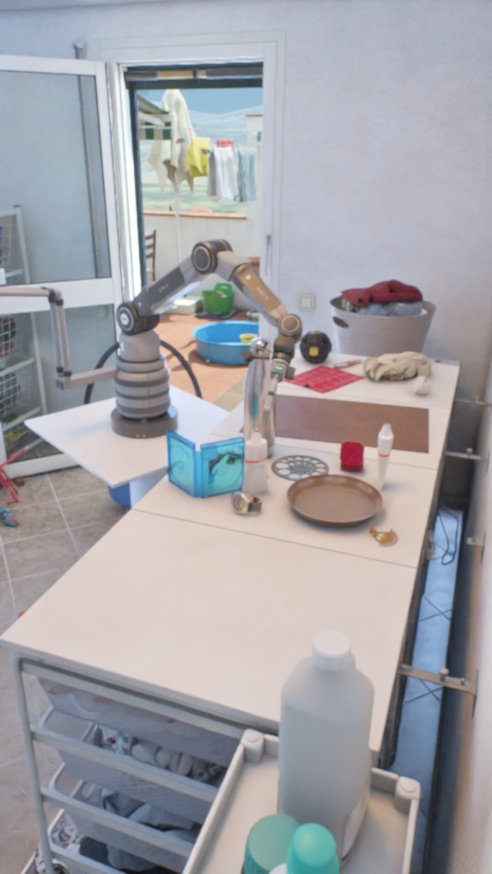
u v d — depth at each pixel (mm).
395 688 1322
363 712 673
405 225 3008
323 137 2987
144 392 1878
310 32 2845
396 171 2935
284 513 1397
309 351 2302
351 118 2916
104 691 1035
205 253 1558
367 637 1049
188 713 985
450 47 2690
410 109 2823
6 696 2275
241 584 1172
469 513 2685
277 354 1470
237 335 6285
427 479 1543
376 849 783
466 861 802
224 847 784
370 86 2843
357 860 771
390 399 2024
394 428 1813
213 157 5292
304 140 3020
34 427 1987
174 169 6899
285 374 1466
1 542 3143
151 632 1057
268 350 1502
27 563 2987
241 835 797
